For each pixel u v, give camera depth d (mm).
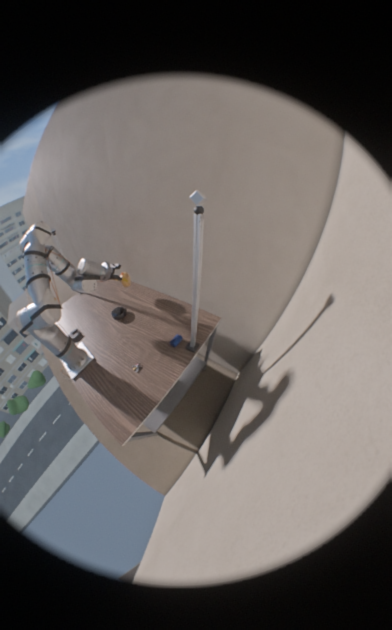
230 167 335
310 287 396
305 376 260
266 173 285
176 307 955
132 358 703
